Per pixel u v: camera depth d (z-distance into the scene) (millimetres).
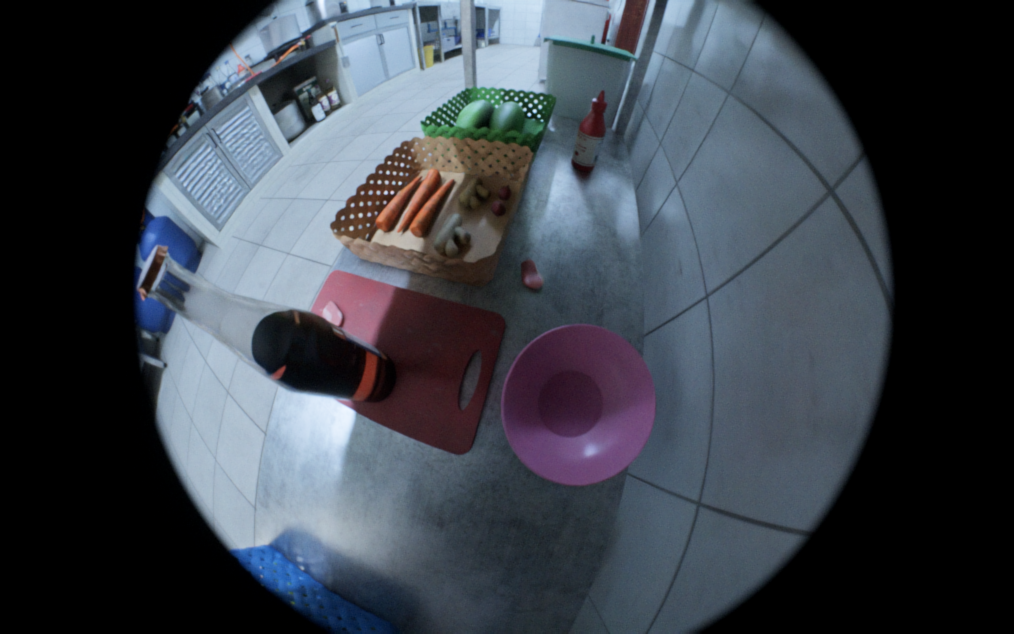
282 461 208
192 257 559
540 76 1478
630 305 358
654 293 396
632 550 182
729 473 124
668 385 282
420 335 311
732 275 201
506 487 240
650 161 487
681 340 282
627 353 261
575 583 168
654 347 352
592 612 146
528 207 441
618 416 259
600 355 287
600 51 467
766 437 104
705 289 252
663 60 370
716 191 237
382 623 96
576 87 620
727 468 130
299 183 868
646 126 519
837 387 54
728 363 182
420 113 1164
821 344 77
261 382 452
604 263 391
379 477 230
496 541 203
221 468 274
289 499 181
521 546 201
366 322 314
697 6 154
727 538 83
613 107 650
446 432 258
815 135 66
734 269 198
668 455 224
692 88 266
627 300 362
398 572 162
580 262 389
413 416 263
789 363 106
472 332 317
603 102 361
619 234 425
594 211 448
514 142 434
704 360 223
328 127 1147
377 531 191
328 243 685
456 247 365
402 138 1004
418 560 178
